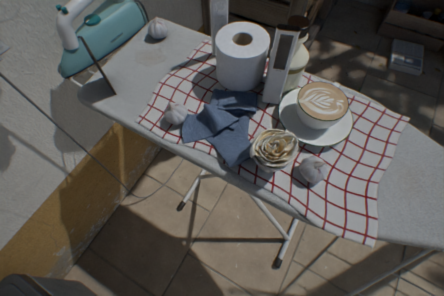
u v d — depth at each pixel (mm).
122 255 1236
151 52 663
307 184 481
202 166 515
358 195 468
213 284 1167
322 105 485
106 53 675
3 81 606
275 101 559
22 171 757
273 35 1133
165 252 1237
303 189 477
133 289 1166
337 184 480
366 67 1762
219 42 523
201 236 1267
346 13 2039
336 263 1193
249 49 510
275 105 570
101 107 583
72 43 602
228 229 1279
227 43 520
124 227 1298
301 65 503
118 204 1346
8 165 710
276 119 552
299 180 486
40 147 775
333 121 471
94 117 918
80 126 879
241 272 1186
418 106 1595
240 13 1129
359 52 1831
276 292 1145
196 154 519
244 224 1288
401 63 1722
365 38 1897
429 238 431
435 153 505
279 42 444
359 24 1973
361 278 1161
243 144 515
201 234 1271
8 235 813
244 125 536
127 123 562
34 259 967
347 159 503
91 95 601
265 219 1296
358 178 484
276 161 444
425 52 1813
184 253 1232
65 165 896
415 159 500
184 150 524
